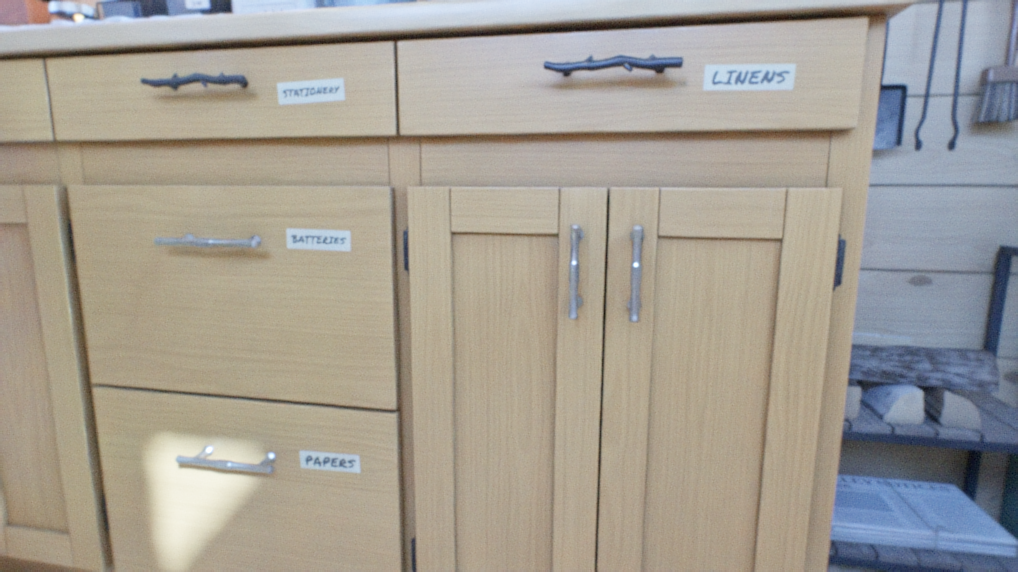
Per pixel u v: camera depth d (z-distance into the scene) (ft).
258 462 2.557
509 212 2.139
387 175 2.279
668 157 2.051
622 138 2.073
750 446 2.123
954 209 3.622
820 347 1.991
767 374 2.068
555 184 2.149
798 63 1.862
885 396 3.181
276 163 2.370
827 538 2.156
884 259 3.750
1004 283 3.522
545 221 2.117
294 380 2.449
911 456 3.916
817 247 1.940
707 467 2.169
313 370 2.422
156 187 2.433
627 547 2.261
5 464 2.911
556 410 2.228
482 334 2.267
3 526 2.953
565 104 2.033
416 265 2.249
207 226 2.413
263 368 2.471
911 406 3.061
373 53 2.145
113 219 2.504
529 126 2.071
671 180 2.062
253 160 2.389
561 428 2.236
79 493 2.806
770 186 1.998
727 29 1.888
